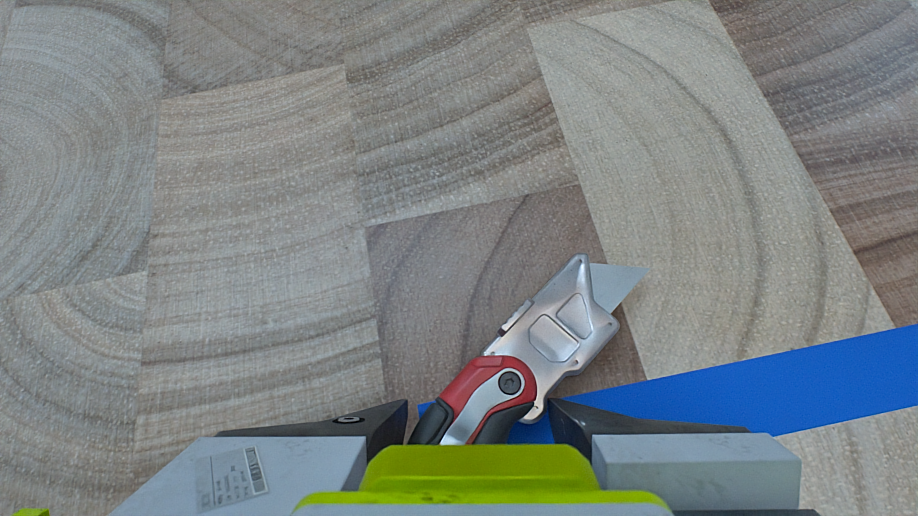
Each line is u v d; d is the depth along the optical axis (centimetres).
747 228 19.1
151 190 21.7
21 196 22.0
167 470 9.2
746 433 10.1
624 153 20.8
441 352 17.9
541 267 19.0
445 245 19.7
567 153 21.0
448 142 21.7
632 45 23.2
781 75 22.0
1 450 17.5
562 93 22.3
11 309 19.8
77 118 23.7
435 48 23.9
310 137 22.3
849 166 19.9
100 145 22.9
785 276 18.2
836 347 17.1
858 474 15.5
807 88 21.6
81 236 20.9
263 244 20.2
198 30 25.6
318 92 23.3
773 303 17.9
